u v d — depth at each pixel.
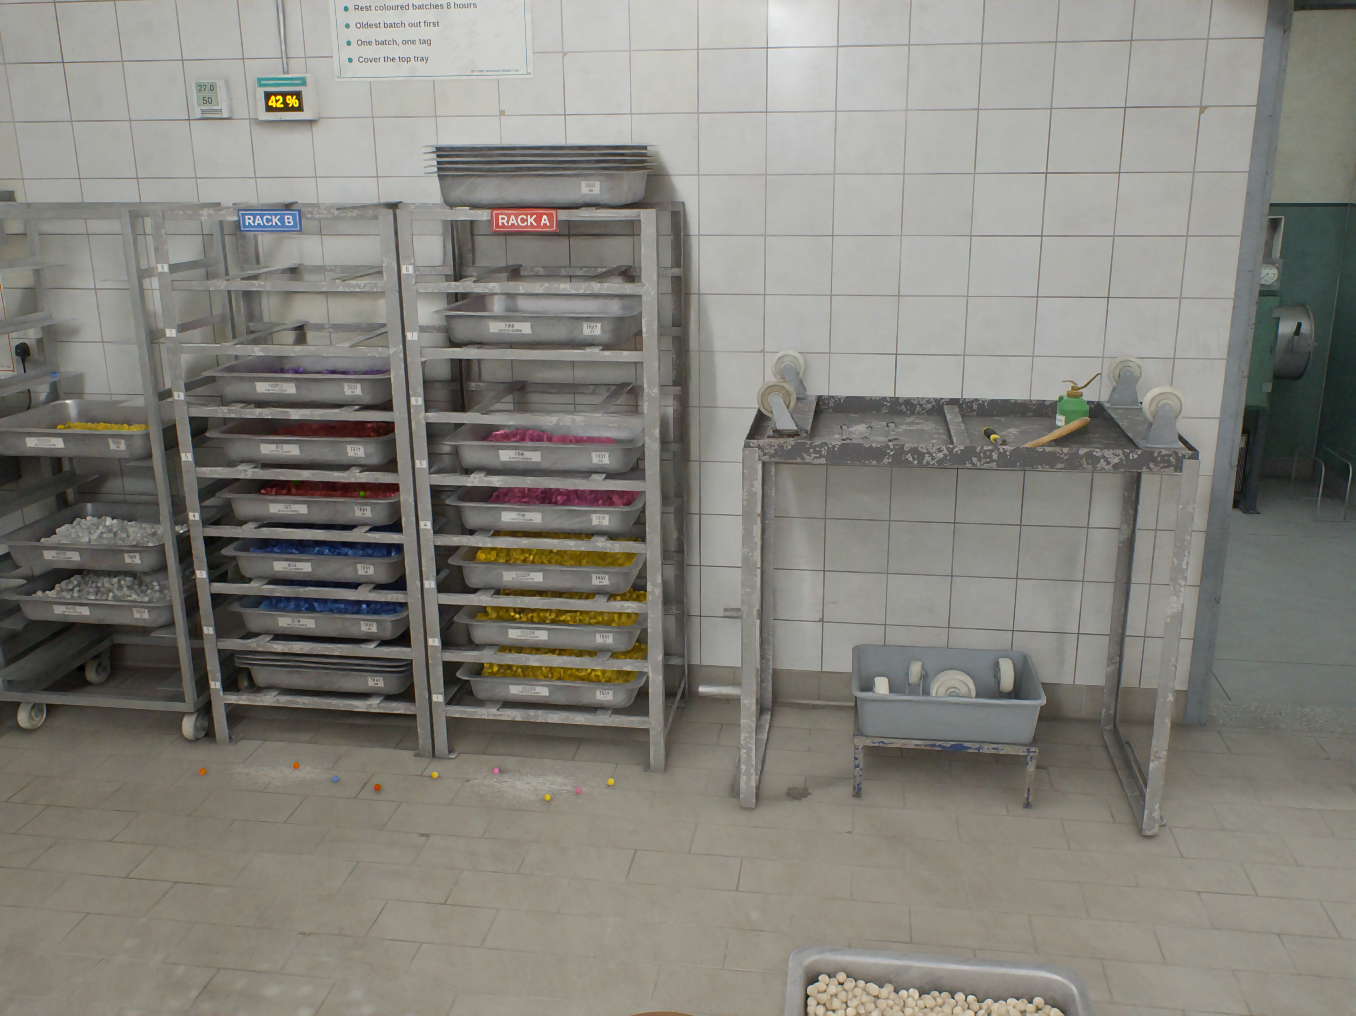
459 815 3.380
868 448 3.061
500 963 2.763
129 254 3.341
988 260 3.569
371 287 3.322
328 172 3.786
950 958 1.959
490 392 3.908
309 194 3.815
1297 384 6.585
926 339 3.659
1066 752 3.702
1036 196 3.501
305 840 3.264
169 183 3.872
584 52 3.575
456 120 3.684
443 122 3.691
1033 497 3.745
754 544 3.172
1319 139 6.236
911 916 2.920
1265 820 3.320
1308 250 6.390
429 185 3.751
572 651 3.920
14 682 3.877
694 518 3.926
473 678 3.630
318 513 3.583
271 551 3.808
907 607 3.903
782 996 2.650
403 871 3.120
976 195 3.524
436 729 3.674
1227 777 3.550
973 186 3.520
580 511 3.455
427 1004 2.632
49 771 3.642
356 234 3.830
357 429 3.775
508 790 3.510
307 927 2.898
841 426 3.455
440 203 3.702
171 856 3.195
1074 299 3.564
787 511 3.873
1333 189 6.292
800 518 3.874
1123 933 2.849
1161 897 2.984
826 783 3.534
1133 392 3.430
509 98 3.642
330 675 3.726
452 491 3.966
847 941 2.829
